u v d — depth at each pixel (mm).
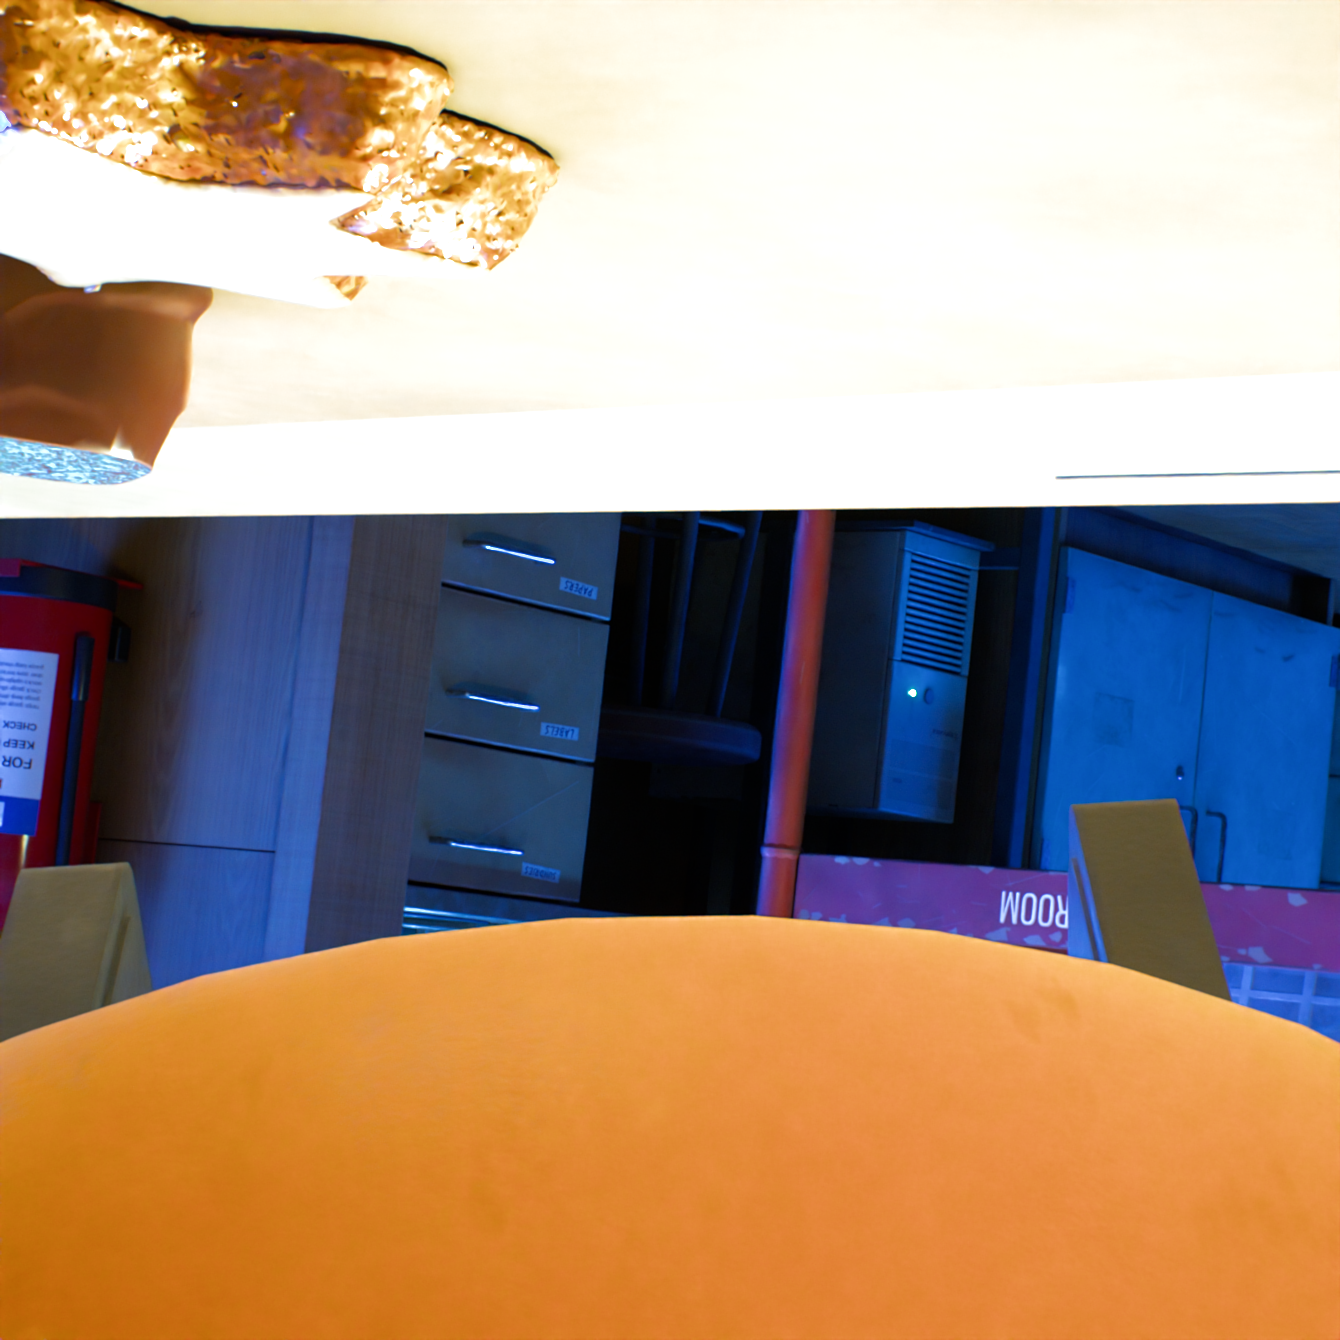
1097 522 5362
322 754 3665
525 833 4203
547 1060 93
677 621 4664
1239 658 5563
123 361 310
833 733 5015
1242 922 1963
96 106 229
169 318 313
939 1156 90
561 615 4246
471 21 223
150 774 3852
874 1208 88
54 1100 97
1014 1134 92
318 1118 92
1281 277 271
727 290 297
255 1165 91
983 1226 88
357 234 248
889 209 262
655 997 97
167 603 3875
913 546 4997
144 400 312
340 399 377
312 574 3714
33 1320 88
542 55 229
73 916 130
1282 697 5671
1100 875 128
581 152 254
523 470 419
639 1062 93
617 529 4324
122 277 269
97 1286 88
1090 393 331
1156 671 5372
